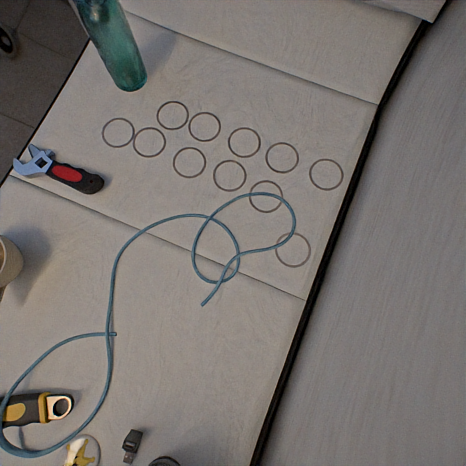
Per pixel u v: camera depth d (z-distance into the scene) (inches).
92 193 19.25
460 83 13.56
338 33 21.11
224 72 21.58
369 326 11.79
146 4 22.46
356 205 19.85
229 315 17.97
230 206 19.45
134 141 20.44
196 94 21.23
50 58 56.94
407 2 19.02
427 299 9.14
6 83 55.73
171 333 17.77
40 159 19.62
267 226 19.15
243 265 18.62
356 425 10.15
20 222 19.27
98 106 21.05
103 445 16.58
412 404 8.21
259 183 19.75
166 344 17.64
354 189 21.92
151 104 21.07
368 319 12.09
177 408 16.91
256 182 19.80
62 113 20.94
